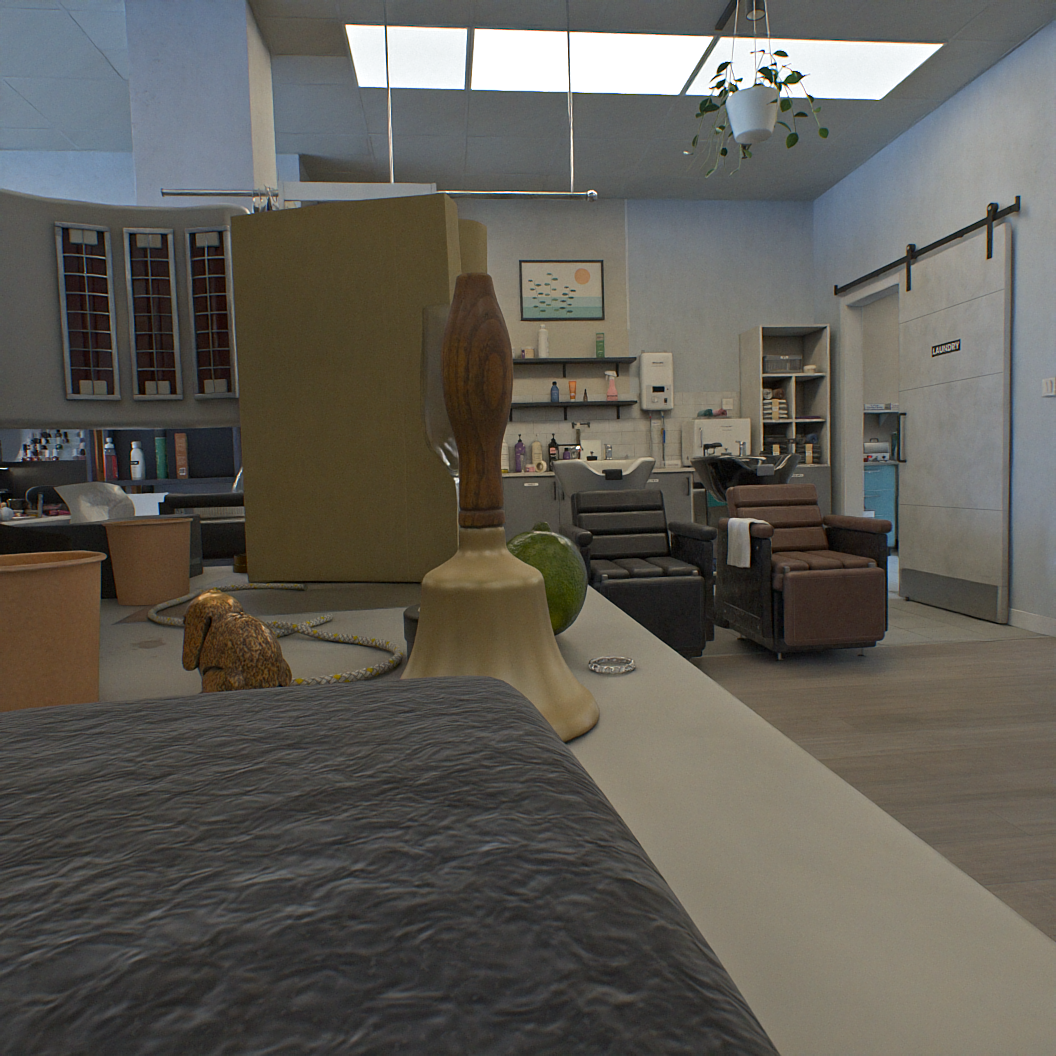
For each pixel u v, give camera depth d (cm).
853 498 579.2
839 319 579.6
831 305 590.7
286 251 66.2
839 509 590.0
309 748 14.8
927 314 464.8
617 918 8.9
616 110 450.1
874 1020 12.4
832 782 21.7
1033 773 217.5
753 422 590.7
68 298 70.4
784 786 21.5
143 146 330.2
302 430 66.5
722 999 7.8
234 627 30.0
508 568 26.8
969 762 226.8
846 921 15.1
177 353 73.0
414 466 64.2
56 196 482.6
